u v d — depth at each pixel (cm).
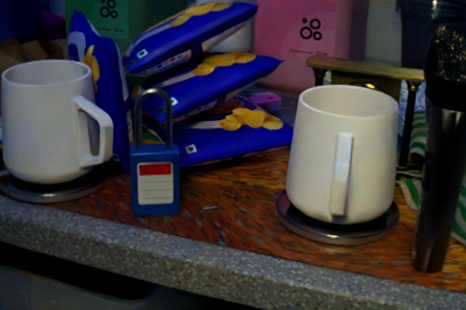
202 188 58.6
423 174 45.2
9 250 119.2
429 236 45.9
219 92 56.9
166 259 48.9
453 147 42.8
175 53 56.7
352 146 48.3
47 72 59.2
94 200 55.7
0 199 55.3
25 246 53.5
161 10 93.8
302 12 80.0
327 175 49.5
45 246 52.6
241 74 58.6
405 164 60.5
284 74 83.8
